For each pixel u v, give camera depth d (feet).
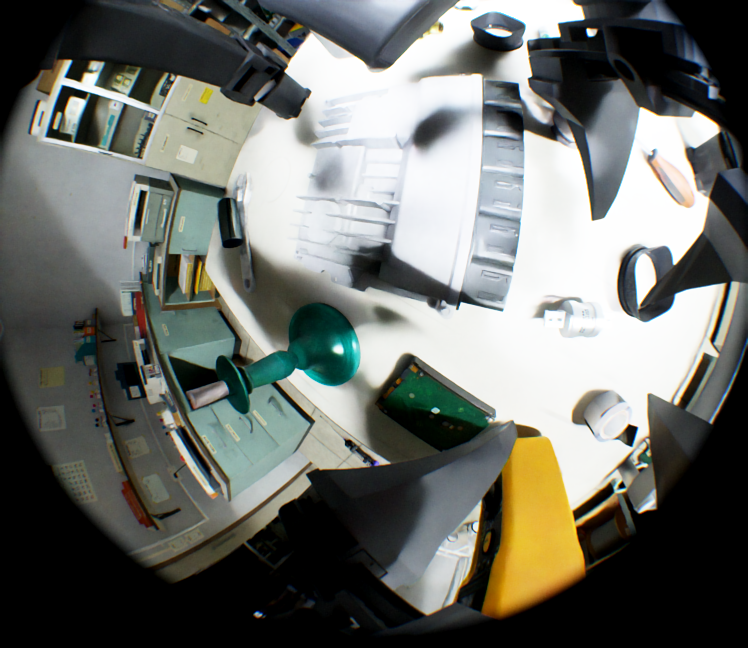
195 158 3.699
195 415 2.273
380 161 0.622
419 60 0.612
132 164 3.003
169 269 4.580
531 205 0.460
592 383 0.323
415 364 0.547
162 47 0.194
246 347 4.972
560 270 0.417
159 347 2.932
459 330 0.535
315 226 0.657
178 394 2.427
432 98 0.459
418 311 0.591
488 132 0.399
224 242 0.910
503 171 0.387
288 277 0.829
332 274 0.697
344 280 0.676
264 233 0.918
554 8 0.288
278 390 4.172
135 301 3.669
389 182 0.622
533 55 0.167
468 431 0.444
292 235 0.829
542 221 0.446
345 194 0.636
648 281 0.259
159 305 3.939
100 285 2.951
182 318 4.121
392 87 0.533
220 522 1.212
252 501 2.108
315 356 0.613
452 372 0.532
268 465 2.711
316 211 0.659
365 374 0.655
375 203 0.555
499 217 0.396
